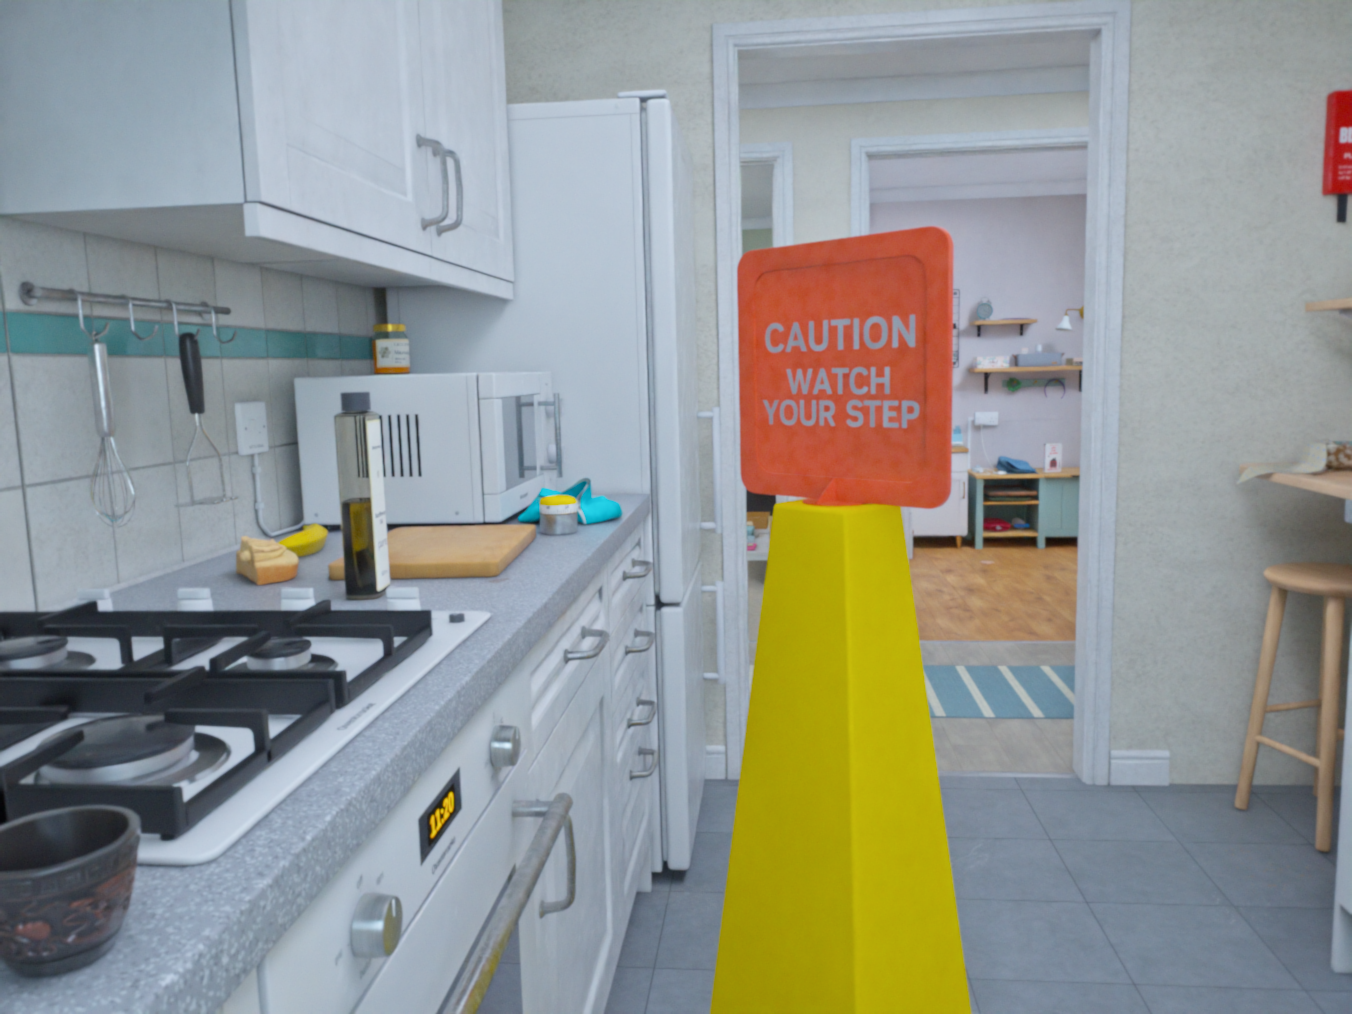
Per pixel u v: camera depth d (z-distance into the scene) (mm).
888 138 4137
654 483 2268
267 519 1774
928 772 1054
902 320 955
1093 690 2852
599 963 1673
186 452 1533
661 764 2352
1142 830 2598
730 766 2986
